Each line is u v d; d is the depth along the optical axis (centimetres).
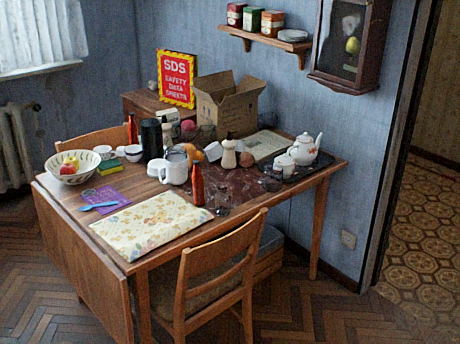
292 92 240.5
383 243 240.0
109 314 175.0
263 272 254.6
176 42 306.0
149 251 162.2
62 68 298.4
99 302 180.4
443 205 325.4
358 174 224.2
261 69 252.8
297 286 253.9
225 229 189.8
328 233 252.6
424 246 285.6
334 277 257.8
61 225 187.8
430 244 287.4
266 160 218.7
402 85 191.9
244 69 263.3
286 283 255.7
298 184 202.9
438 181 353.8
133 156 214.1
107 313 176.7
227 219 179.8
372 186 220.0
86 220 177.4
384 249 247.4
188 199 191.1
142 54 344.1
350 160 225.2
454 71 346.2
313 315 236.1
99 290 175.3
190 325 176.6
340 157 229.5
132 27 336.5
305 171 212.2
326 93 223.7
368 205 225.4
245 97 231.7
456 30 336.1
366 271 240.7
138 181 202.8
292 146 211.0
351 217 236.2
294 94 239.9
